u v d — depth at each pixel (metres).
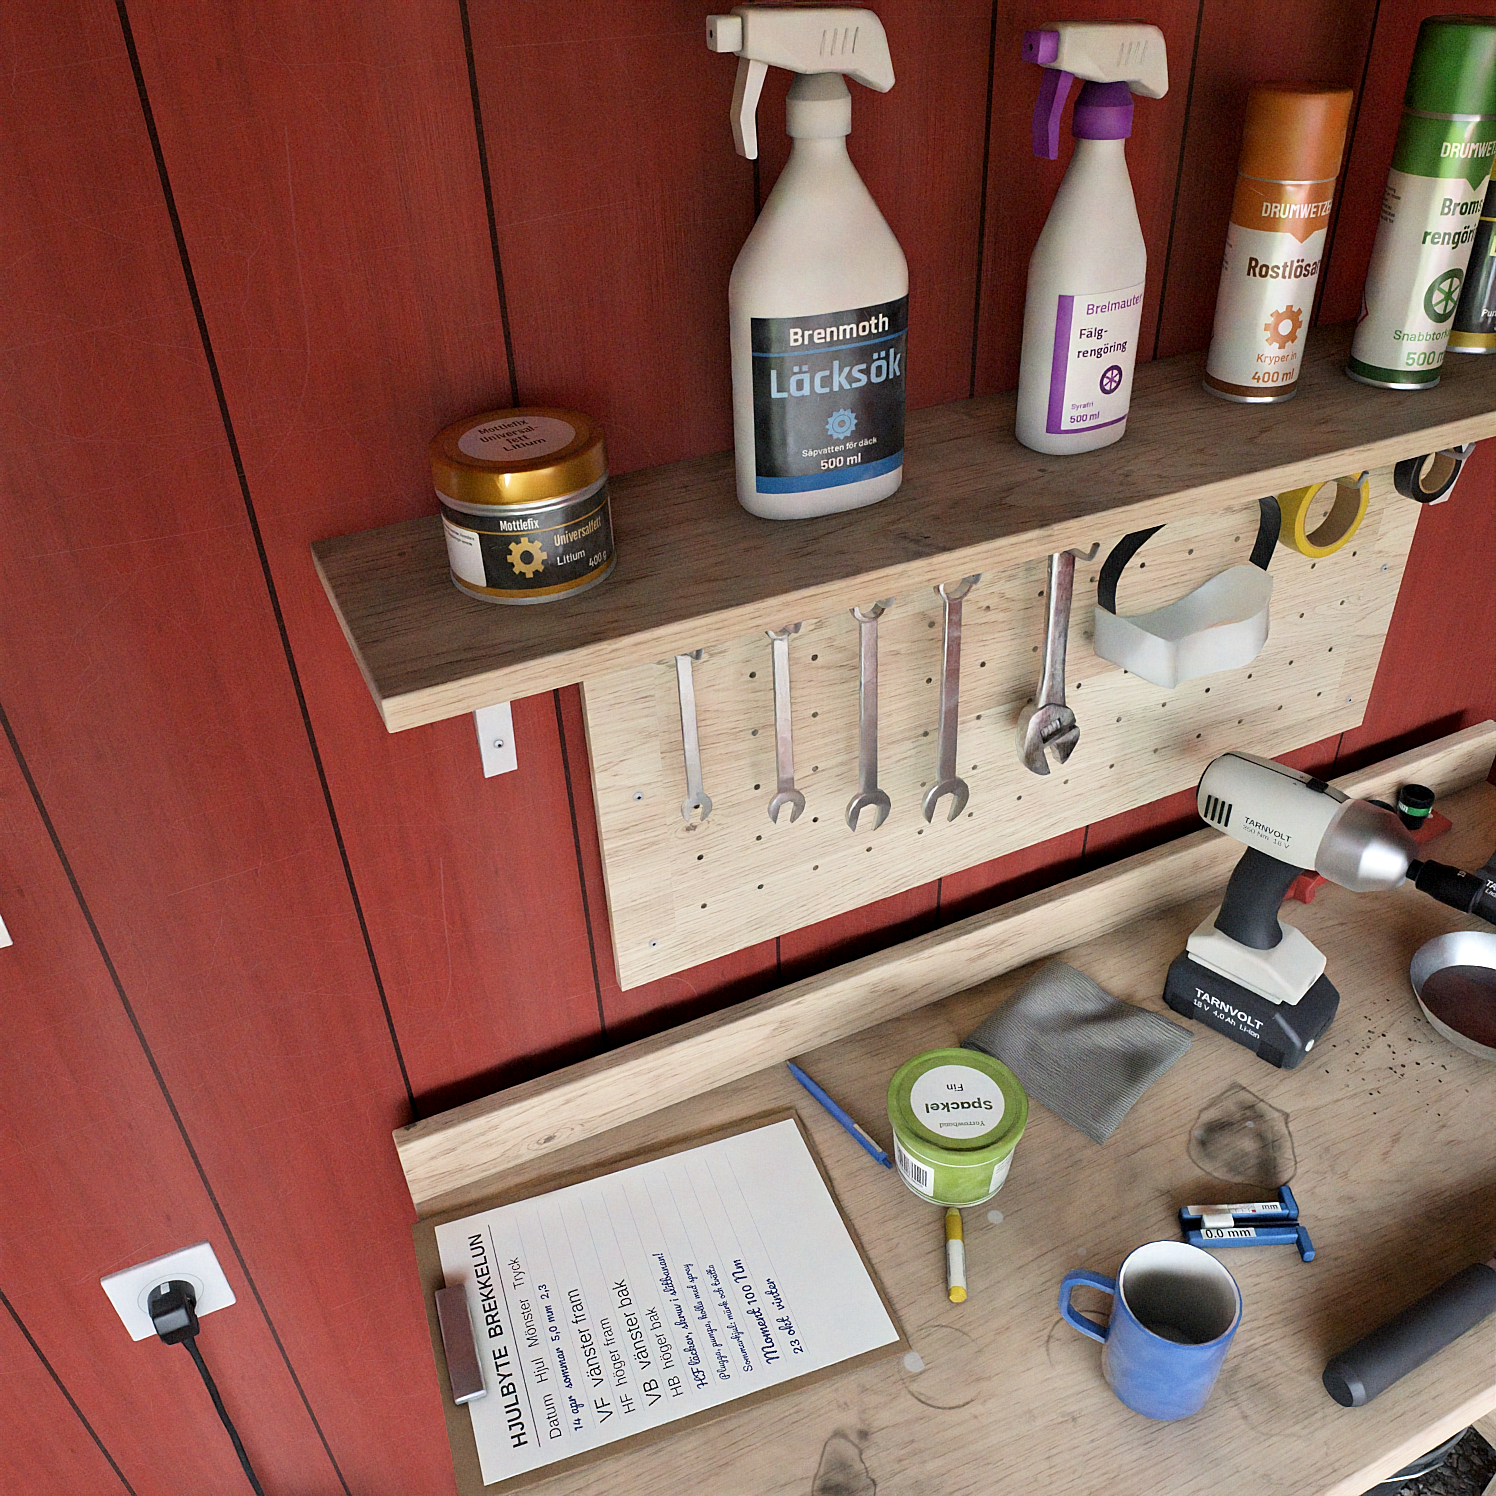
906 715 1.025
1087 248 0.765
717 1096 1.107
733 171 0.771
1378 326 0.905
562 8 0.685
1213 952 1.116
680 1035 1.072
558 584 0.700
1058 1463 0.844
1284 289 0.857
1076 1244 0.977
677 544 0.754
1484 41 0.788
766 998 1.103
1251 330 0.878
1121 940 1.242
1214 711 1.193
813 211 0.682
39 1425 1.056
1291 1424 0.857
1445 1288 0.900
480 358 0.764
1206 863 1.263
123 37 0.608
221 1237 1.035
